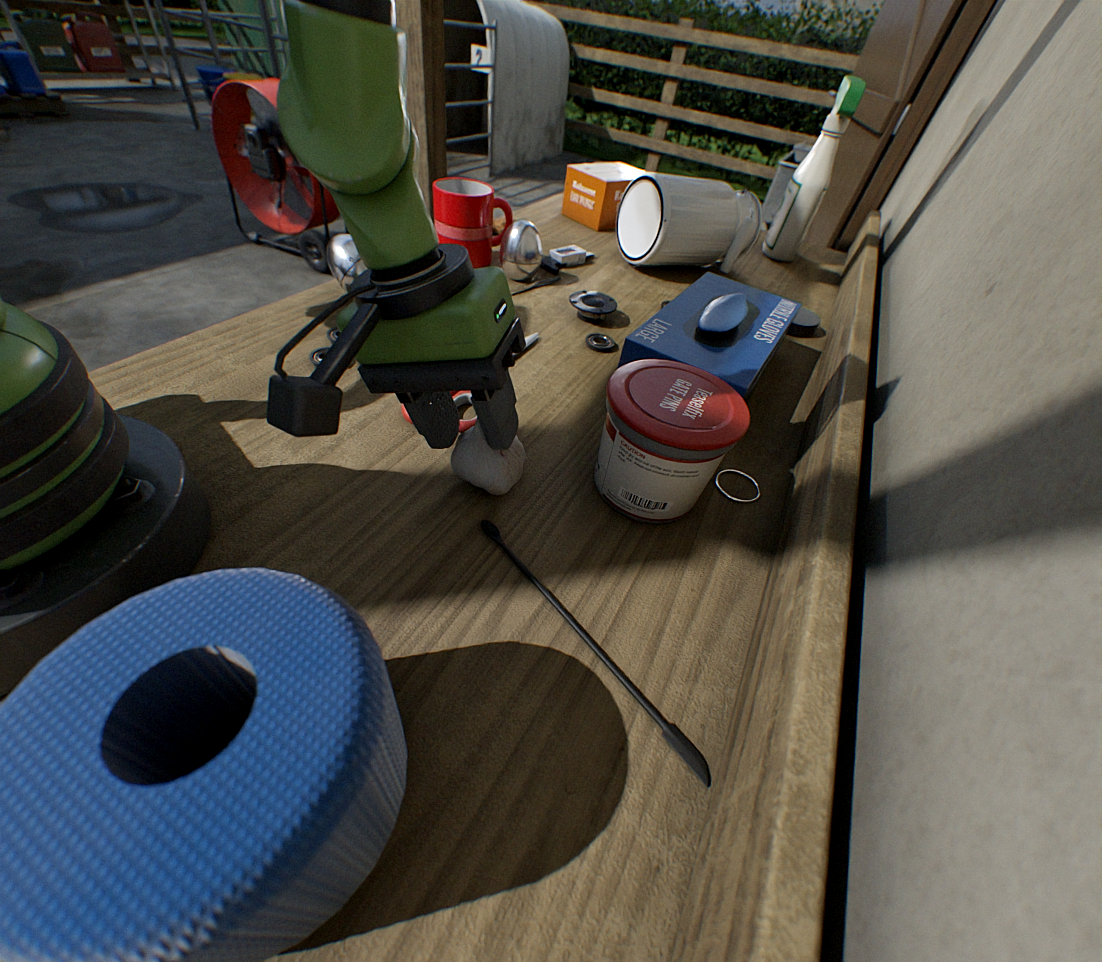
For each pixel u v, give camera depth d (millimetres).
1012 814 130
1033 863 119
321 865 141
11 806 120
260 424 392
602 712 262
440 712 252
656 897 209
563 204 881
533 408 453
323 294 562
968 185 477
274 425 216
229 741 198
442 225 623
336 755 137
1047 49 437
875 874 167
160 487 276
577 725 256
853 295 581
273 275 2465
